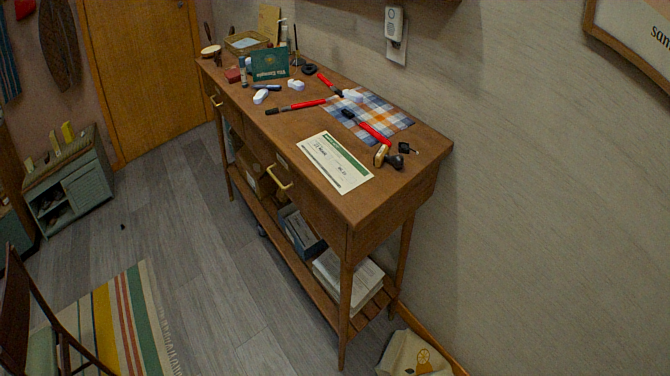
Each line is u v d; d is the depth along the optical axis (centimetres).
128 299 129.5
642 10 20.6
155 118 222.2
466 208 78.9
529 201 59.6
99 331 113.4
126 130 207.3
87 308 121.4
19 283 47.4
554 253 55.4
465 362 96.4
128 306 126.5
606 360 41.0
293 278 143.3
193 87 235.4
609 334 40.6
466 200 78.1
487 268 77.3
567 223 50.6
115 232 163.5
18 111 128.8
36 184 134.2
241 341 119.5
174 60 213.8
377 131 79.2
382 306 106.2
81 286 131.2
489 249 75.0
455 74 68.5
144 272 142.7
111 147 202.3
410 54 78.9
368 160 70.5
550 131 49.9
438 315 103.8
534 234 60.1
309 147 74.8
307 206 77.6
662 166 24.3
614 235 38.6
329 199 61.7
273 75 106.7
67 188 154.3
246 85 103.2
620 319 37.3
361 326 101.0
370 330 122.2
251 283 141.3
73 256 146.3
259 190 145.8
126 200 185.8
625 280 36.0
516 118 57.1
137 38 184.8
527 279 64.7
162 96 219.1
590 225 44.6
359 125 80.9
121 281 137.0
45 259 141.0
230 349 116.5
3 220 111.8
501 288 73.9
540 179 55.3
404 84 84.9
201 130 248.3
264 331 123.3
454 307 94.7
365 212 58.5
